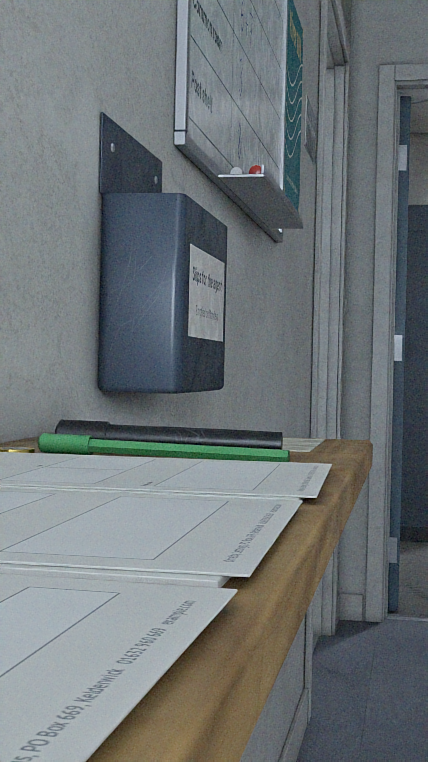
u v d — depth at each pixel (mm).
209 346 1023
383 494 4046
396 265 4203
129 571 258
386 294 4040
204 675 181
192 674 182
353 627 3964
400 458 4209
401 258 4202
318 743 2721
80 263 869
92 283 903
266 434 638
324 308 3817
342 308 3825
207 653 195
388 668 3426
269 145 1890
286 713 2461
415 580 4889
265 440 635
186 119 1185
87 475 472
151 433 645
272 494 417
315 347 2859
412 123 7032
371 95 4061
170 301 900
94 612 211
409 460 6000
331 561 3830
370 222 4064
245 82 1615
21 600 220
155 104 1102
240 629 214
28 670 170
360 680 3285
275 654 243
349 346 4082
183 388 913
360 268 4072
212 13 1348
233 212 1585
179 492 423
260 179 1388
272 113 1919
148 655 180
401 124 4197
